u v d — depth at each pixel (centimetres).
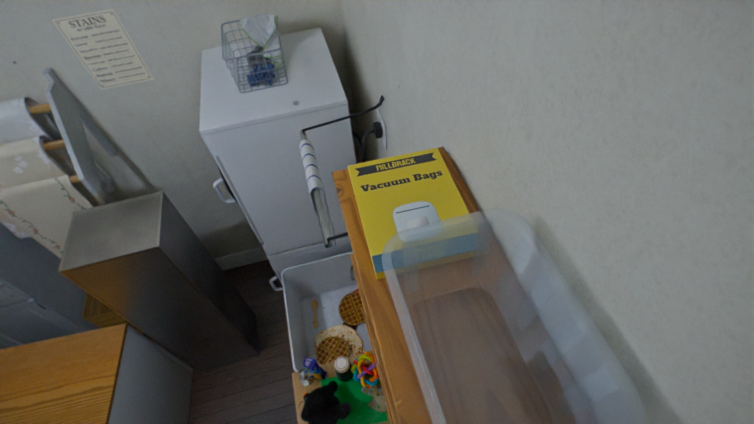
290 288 211.4
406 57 95.2
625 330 40.9
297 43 172.6
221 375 258.1
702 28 26.0
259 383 253.3
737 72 24.6
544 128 46.3
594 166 39.5
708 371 32.1
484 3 52.8
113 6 157.0
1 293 206.9
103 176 210.8
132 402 191.8
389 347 57.9
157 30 167.7
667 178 31.4
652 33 29.6
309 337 212.7
